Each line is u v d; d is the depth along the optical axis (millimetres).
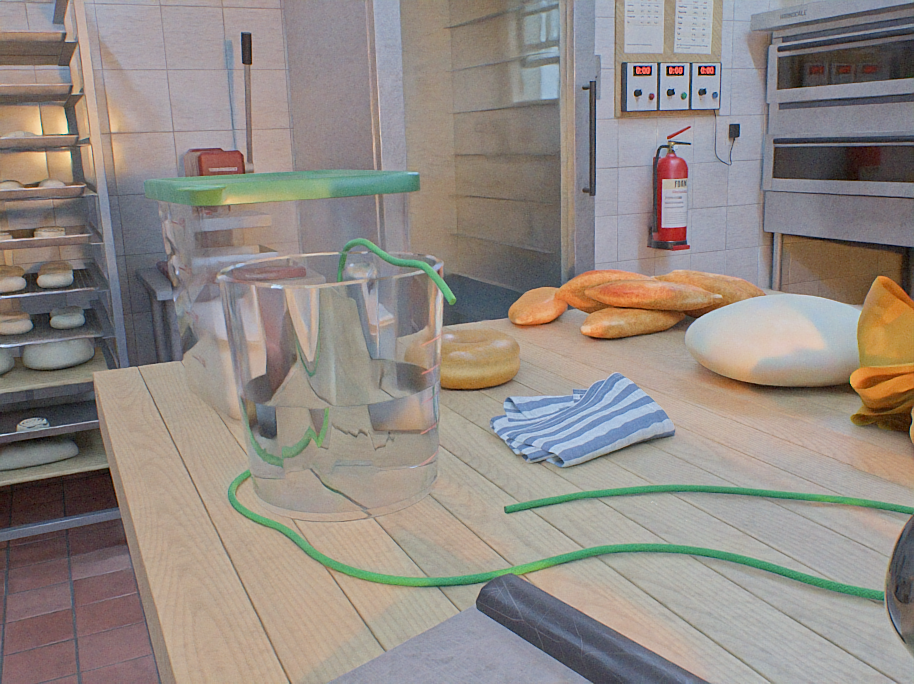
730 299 959
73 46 2276
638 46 3704
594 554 459
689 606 410
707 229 4066
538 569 449
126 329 3073
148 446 659
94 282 2421
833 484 543
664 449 613
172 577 456
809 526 487
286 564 465
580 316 1071
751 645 377
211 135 3068
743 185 4105
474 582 436
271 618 413
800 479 552
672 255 4012
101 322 2554
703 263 4094
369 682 353
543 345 930
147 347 3115
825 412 680
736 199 4103
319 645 389
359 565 461
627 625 396
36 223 2891
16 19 2757
